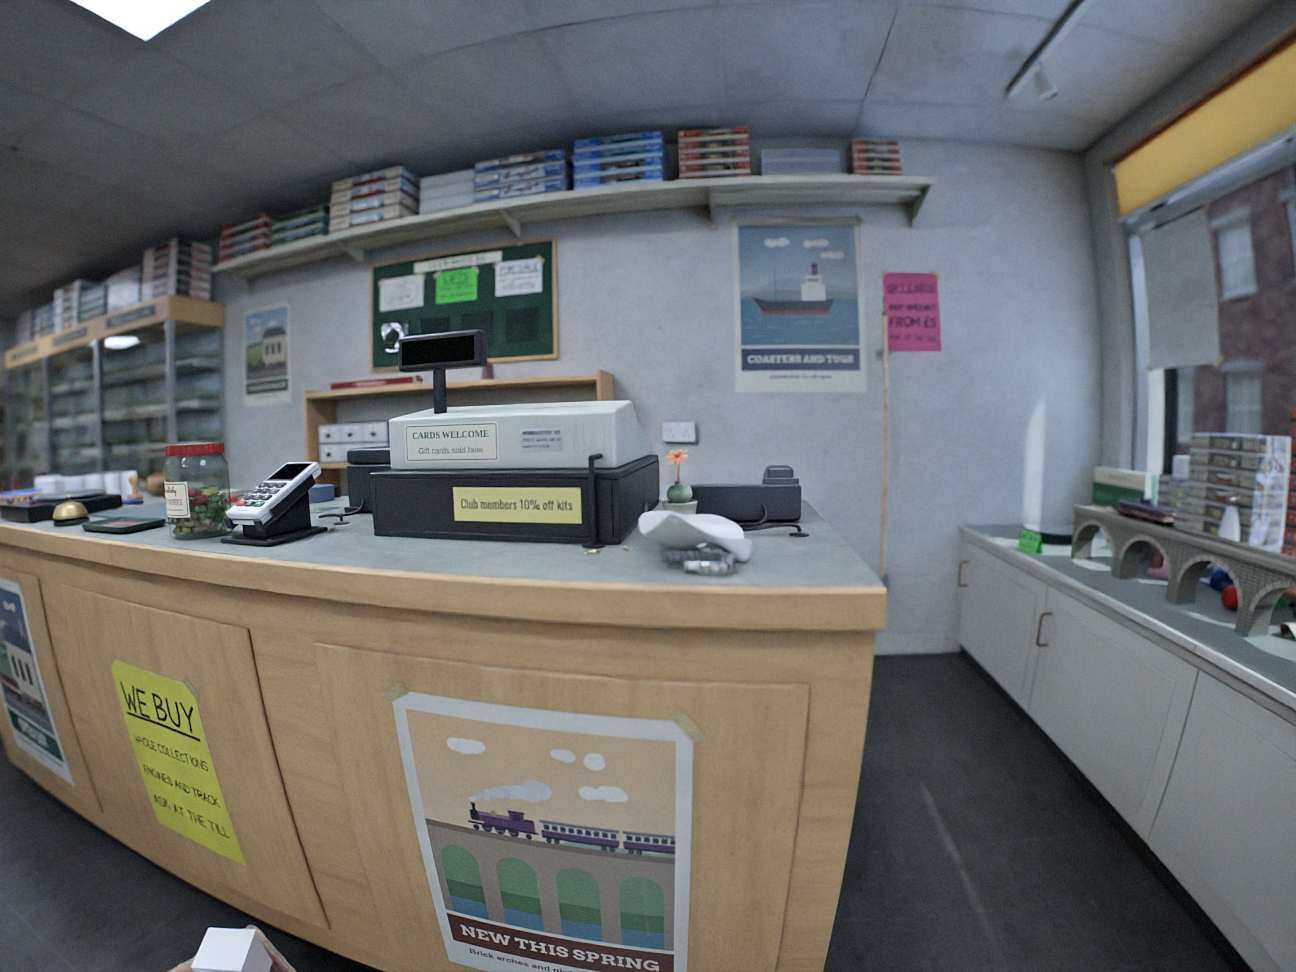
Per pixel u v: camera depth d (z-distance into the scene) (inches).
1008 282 83.11
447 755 25.57
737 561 25.38
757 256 90.84
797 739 22.28
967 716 68.58
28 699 36.22
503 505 30.52
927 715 70.50
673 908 24.24
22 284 107.52
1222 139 45.27
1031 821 45.22
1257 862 21.28
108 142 61.32
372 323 104.68
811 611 20.52
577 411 31.02
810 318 90.29
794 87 71.83
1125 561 50.97
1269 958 16.71
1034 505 85.82
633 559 26.29
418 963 28.74
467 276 100.02
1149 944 26.20
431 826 26.37
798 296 90.28
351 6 48.89
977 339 85.26
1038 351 83.25
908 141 83.73
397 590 23.75
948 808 50.26
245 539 29.15
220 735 29.17
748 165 81.14
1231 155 44.49
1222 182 48.03
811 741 22.49
